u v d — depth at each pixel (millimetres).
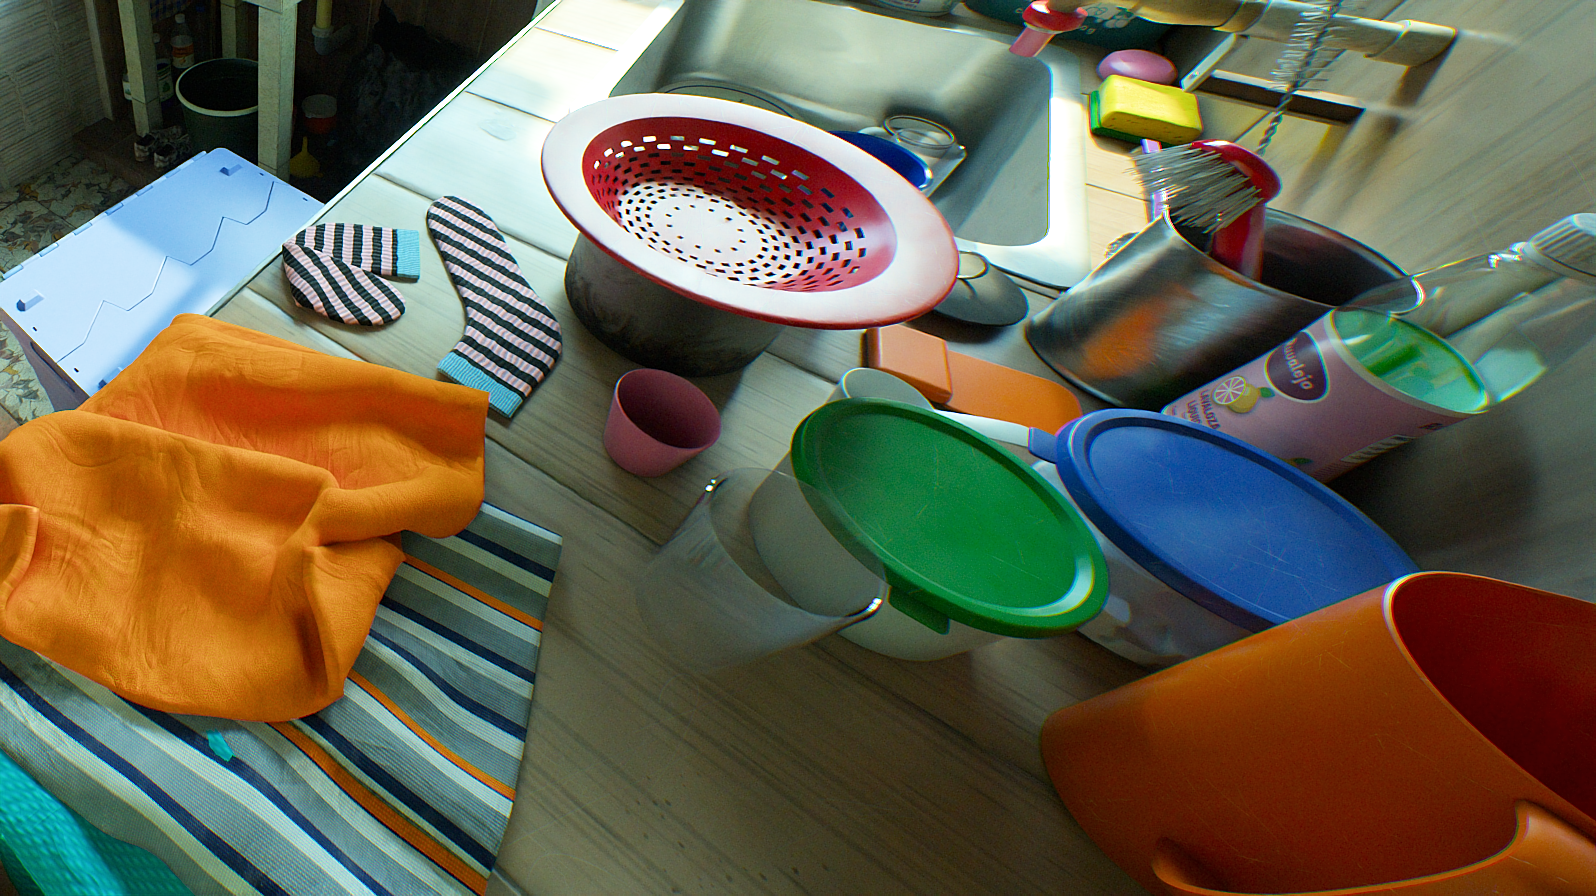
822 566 366
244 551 403
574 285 531
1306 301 389
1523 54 418
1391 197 447
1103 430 378
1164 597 359
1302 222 436
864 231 442
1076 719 326
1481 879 195
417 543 421
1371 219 452
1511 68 420
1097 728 313
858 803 326
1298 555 328
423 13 1835
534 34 900
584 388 501
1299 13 499
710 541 417
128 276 1224
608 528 426
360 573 379
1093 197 627
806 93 986
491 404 490
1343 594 315
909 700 356
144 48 1975
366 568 382
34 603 393
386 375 491
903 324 531
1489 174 399
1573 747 240
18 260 1904
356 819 328
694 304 443
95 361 1088
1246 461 363
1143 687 303
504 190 670
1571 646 238
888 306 380
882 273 403
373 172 701
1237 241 399
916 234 422
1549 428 317
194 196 1382
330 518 390
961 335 522
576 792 333
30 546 413
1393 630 230
